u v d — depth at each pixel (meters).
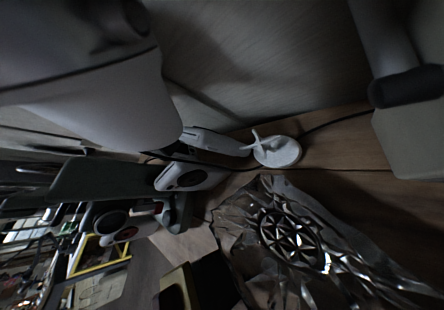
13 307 1.419
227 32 0.102
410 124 0.068
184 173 0.181
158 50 0.050
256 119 0.246
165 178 0.182
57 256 1.667
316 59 0.119
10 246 3.457
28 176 0.599
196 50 0.119
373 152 0.130
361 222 0.120
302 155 0.173
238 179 0.229
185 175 0.177
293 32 0.099
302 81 0.146
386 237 0.108
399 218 0.107
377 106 0.055
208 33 0.104
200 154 0.339
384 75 0.052
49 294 1.247
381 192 0.118
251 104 0.198
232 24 0.097
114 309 1.547
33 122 0.356
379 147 0.129
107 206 0.212
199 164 0.176
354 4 0.058
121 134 0.057
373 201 0.119
